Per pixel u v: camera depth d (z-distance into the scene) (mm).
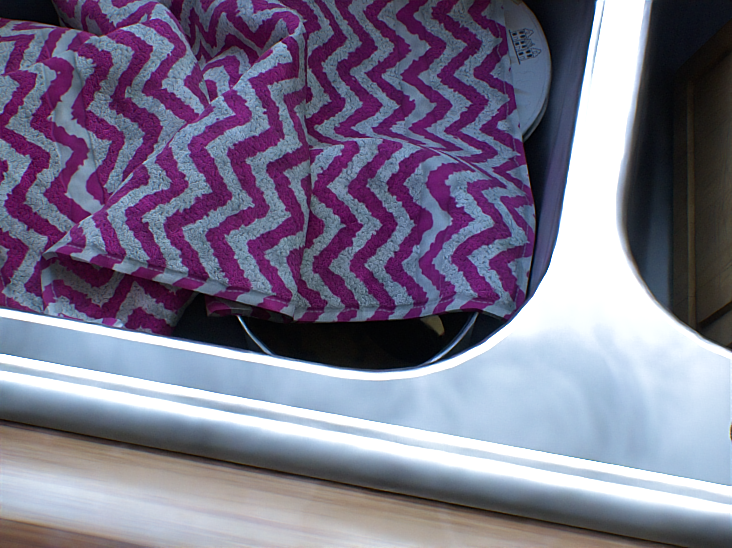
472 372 729
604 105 798
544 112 965
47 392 717
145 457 707
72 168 860
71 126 864
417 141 933
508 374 729
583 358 732
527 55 980
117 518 694
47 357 735
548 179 882
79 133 864
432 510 694
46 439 711
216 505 696
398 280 877
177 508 696
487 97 965
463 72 976
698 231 859
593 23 823
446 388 726
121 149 864
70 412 713
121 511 695
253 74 857
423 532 690
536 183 933
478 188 877
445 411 720
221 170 837
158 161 840
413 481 697
